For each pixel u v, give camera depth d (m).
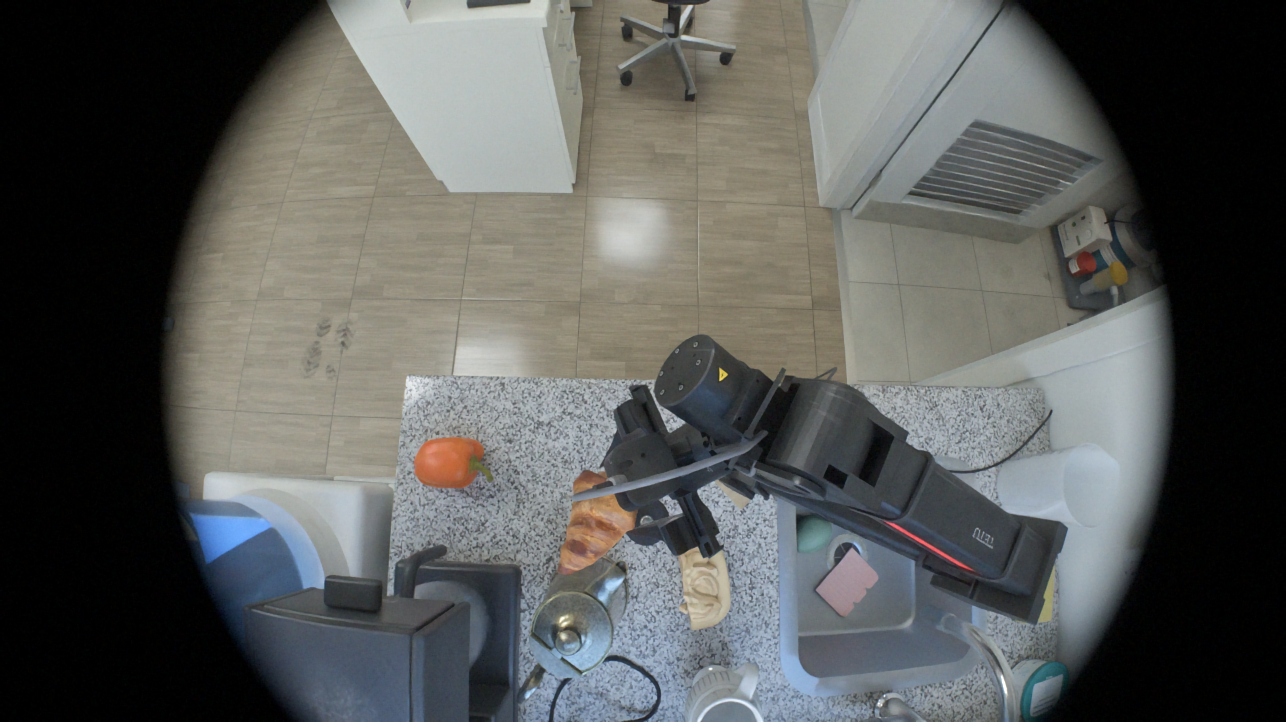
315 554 0.527
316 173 1.716
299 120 1.774
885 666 0.622
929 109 1.237
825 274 1.734
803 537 0.734
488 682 0.548
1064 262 1.779
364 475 1.472
